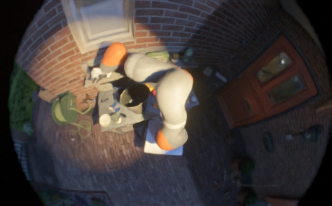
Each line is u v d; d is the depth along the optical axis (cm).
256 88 126.3
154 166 143.7
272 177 71.7
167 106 31.2
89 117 145.7
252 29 66.8
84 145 120.5
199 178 147.8
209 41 85.7
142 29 54.0
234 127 198.1
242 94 162.0
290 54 42.3
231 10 44.9
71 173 80.7
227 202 121.6
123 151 141.4
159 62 36.8
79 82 67.3
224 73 185.6
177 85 28.7
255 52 100.0
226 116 218.2
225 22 60.1
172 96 28.8
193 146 175.1
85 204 52.6
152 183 128.0
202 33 73.1
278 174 60.2
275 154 81.9
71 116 66.5
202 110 214.5
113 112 86.7
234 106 189.9
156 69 36.3
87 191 77.9
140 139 158.8
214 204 119.0
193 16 52.7
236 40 88.6
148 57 35.2
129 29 57.0
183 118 43.0
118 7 37.8
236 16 51.2
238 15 49.3
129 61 33.4
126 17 49.2
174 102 30.0
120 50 35.9
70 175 77.0
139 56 33.8
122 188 109.0
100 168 113.8
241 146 171.1
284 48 48.7
